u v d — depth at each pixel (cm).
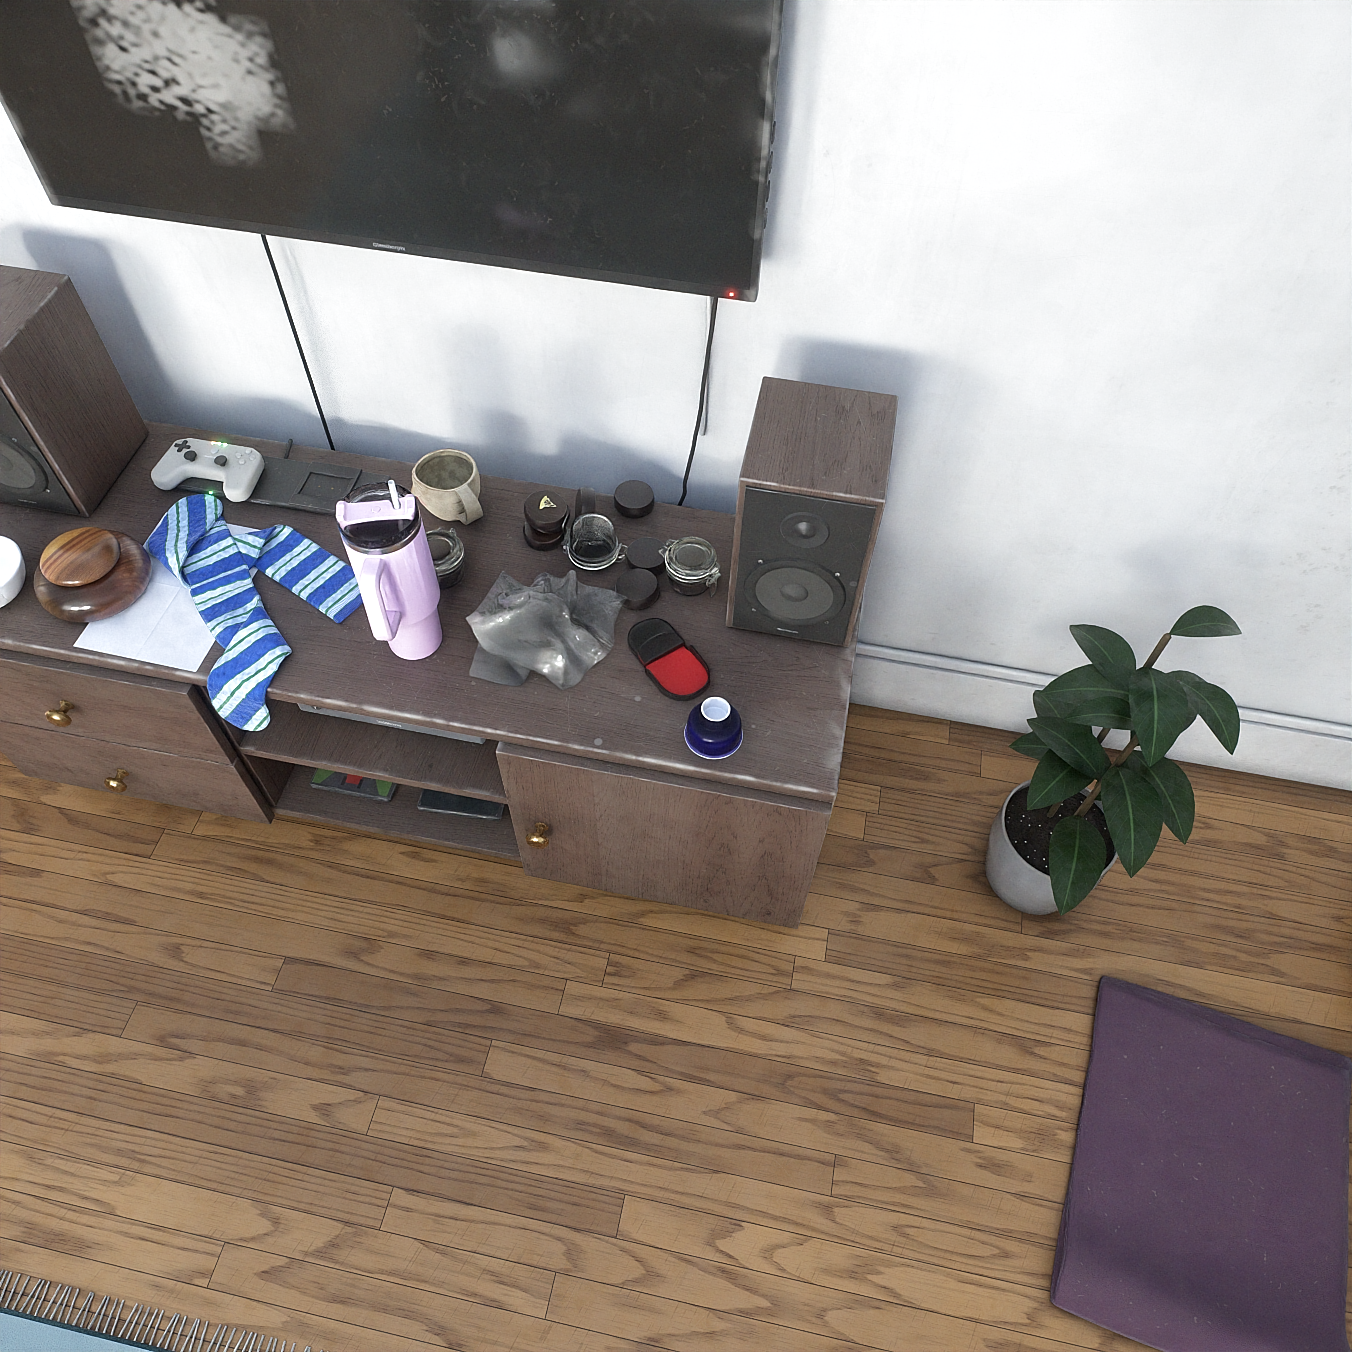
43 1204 150.4
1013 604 173.0
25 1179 152.2
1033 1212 151.8
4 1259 146.5
